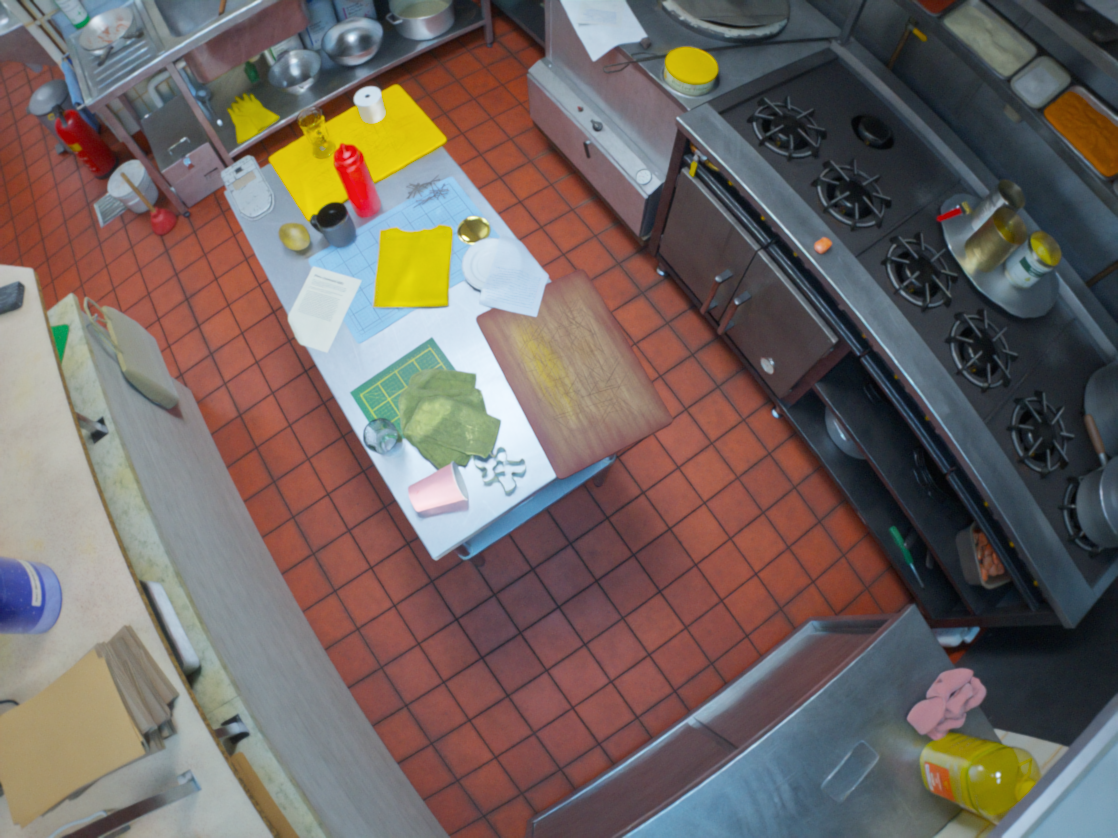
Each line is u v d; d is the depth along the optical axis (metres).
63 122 2.445
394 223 1.682
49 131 3.035
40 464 1.205
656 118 1.996
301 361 2.543
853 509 2.330
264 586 2.048
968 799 1.083
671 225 2.206
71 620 1.103
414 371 1.553
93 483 1.192
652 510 2.346
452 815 2.019
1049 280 1.574
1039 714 1.348
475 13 2.880
